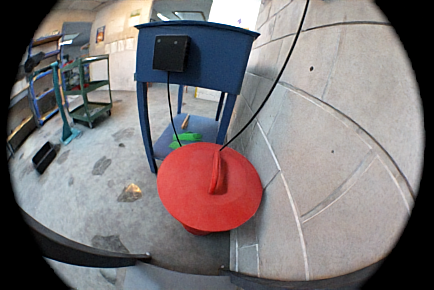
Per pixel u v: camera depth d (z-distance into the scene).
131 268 0.168
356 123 0.098
